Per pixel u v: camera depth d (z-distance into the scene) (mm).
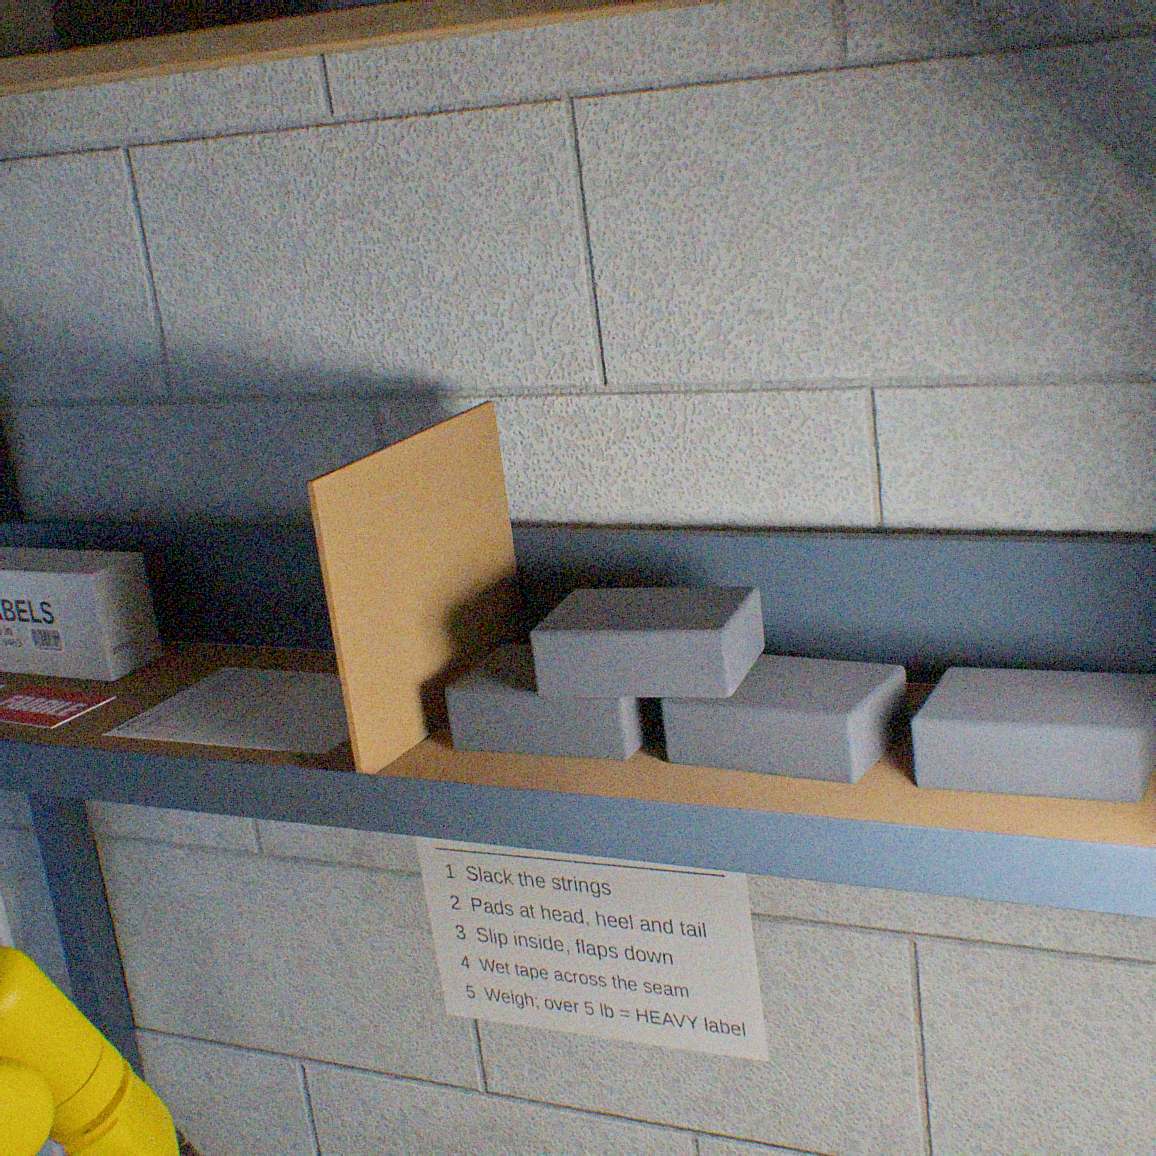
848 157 1161
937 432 1192
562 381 1308
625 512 1319
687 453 1281
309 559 1419
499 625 1311
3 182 1489
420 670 1219
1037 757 1013
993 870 964
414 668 1213
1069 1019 1285
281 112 1345
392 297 1352
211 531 1456
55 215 1475
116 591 1428
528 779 1136
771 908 1370
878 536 1200
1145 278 1101
